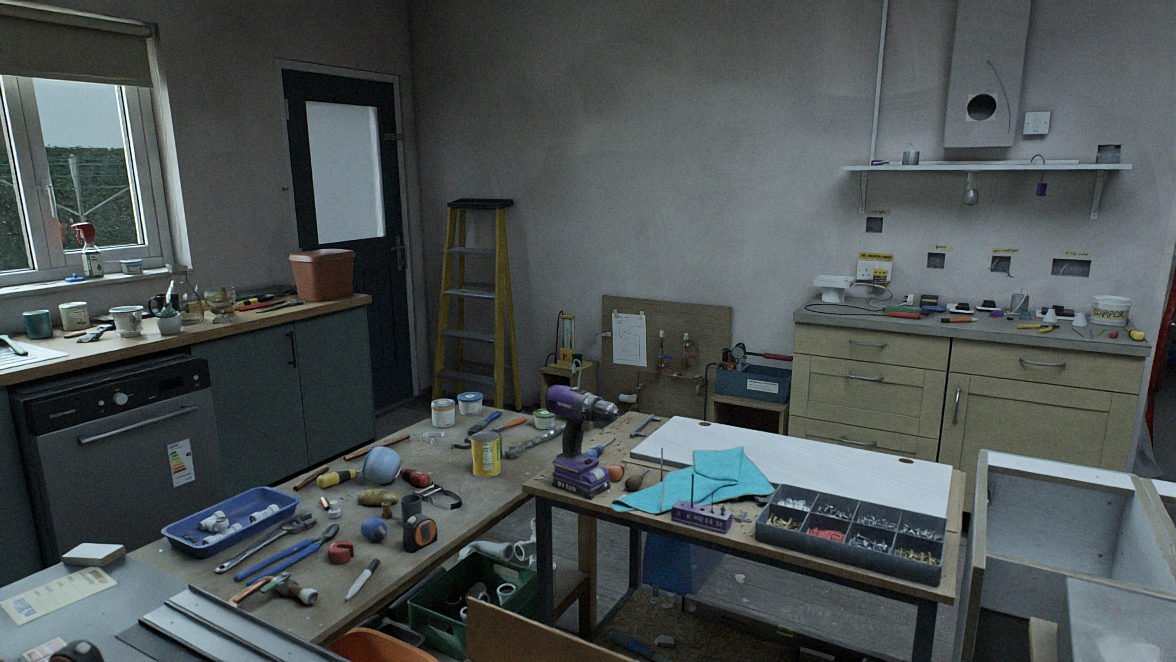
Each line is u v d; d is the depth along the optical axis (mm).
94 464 2375
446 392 4828
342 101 3981
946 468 1661
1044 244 2920
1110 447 2539
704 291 3717
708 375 3784
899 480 1600
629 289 3939
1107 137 2746
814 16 3181
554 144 3991
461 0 4107
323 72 3847
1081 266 2900
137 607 1202
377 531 1538
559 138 3967
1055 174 2853
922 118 3049
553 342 4275
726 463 1658
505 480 1849
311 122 3830
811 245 3393
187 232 3269
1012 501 1634
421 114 4428
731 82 3426
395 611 2015
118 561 1343
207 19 3241
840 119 3214
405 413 4422
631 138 3748
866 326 2859
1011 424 2689
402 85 4335
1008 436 2702
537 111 4003
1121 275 2812
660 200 3737
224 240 3432
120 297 3045
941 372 2771
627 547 2873
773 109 3353
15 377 2215
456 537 1567
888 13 3033
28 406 2196
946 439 2812
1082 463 2598
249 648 1093
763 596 2540
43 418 2225
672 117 3611
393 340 4555
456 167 4374
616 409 1519
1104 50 2697
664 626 2003
